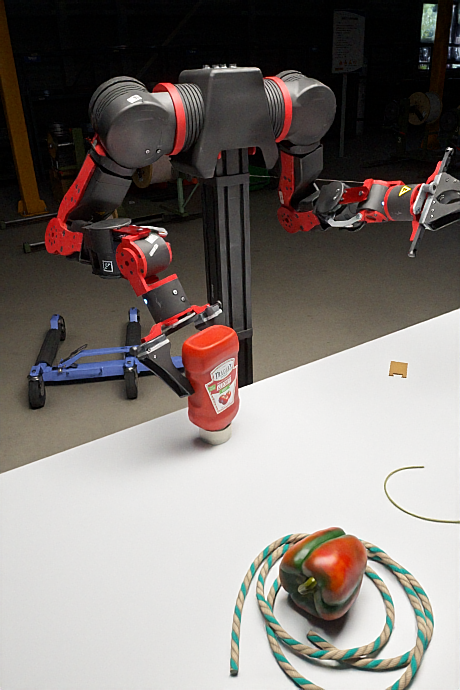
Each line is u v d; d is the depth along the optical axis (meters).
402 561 0.586
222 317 0.800
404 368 0.944
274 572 0.581
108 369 2.336
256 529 0.636
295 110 0.863
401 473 0.711
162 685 0.476
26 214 5.201
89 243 0.797
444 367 0.948
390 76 10.089
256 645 0.507
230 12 8.598
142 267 0.714
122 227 0.765
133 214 4.585
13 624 0.534
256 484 0.705
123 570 0.590
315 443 0.775
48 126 6.712
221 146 0.814
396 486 0.690
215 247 0.930
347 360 0.983
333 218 0.954
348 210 0.943
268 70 9.570
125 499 0.689
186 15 8.096
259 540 0.621
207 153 0.807
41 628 0.529
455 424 0.801
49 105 7.075
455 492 0.676
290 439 0.786
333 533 0.552
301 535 0.604
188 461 0.751
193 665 0.491
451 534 0.616
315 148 0.949
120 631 0.525
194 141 0.807
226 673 0.484
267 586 0.565
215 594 0.559
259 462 0.743
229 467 0.736
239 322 0.996
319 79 8.538
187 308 0.739
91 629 0.527
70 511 0.673
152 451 0.773
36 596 0.563
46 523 0.656
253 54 9.093
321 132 0.920
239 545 0.616
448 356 0.982
